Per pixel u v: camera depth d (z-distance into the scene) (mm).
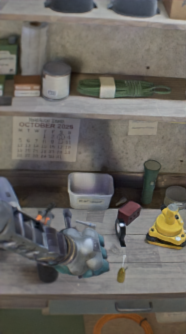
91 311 1940
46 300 1907
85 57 1890
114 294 1855
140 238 2070
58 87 1727
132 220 2122
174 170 2284
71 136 2083
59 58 1874
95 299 1856
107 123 2081
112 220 2115
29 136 2048
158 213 2190
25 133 2036
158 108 1828
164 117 1804
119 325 2478
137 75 1969
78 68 1912
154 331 2487
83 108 1754
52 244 1343
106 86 1789
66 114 1729
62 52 1861
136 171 2252
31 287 1804
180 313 2500
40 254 1308
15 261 1874
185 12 1602
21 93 1739
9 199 1781
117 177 2225
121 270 1862
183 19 1617
